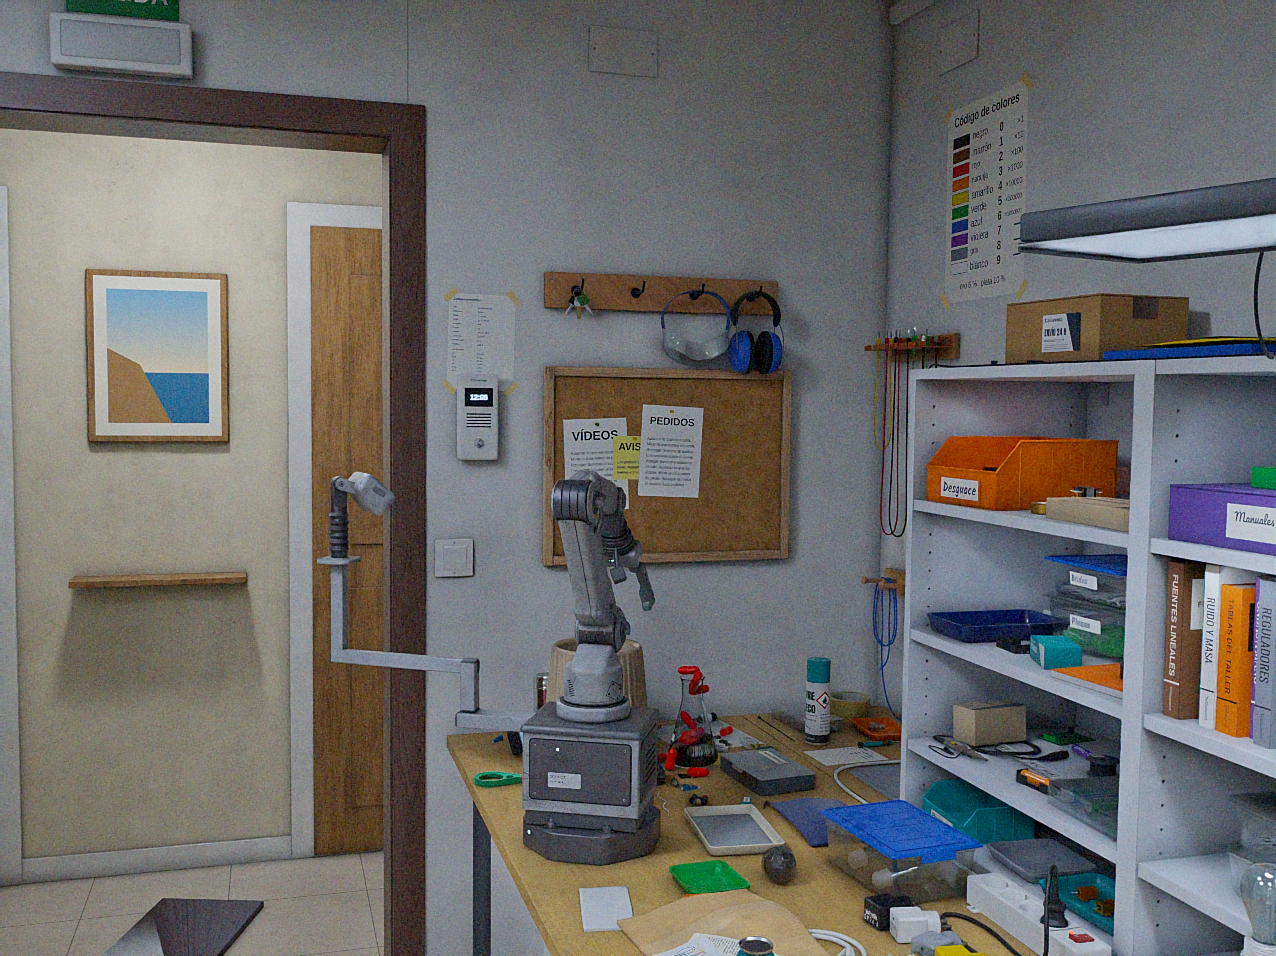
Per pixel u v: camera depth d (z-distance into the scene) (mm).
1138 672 1576
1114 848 1634
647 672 2877
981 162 2588
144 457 3767
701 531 2878
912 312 2873
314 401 3878
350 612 3954
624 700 2061
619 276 2776
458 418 2684
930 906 1824
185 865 3869
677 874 1916
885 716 2921
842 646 3020
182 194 3749
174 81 2497
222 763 3893
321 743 3955
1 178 3603
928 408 2128
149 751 3827
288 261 3834
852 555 3012
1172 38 2040
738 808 2216
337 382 3895
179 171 3742
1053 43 2349
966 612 2150
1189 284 2007
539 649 2798
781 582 2962
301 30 2562
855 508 3006
